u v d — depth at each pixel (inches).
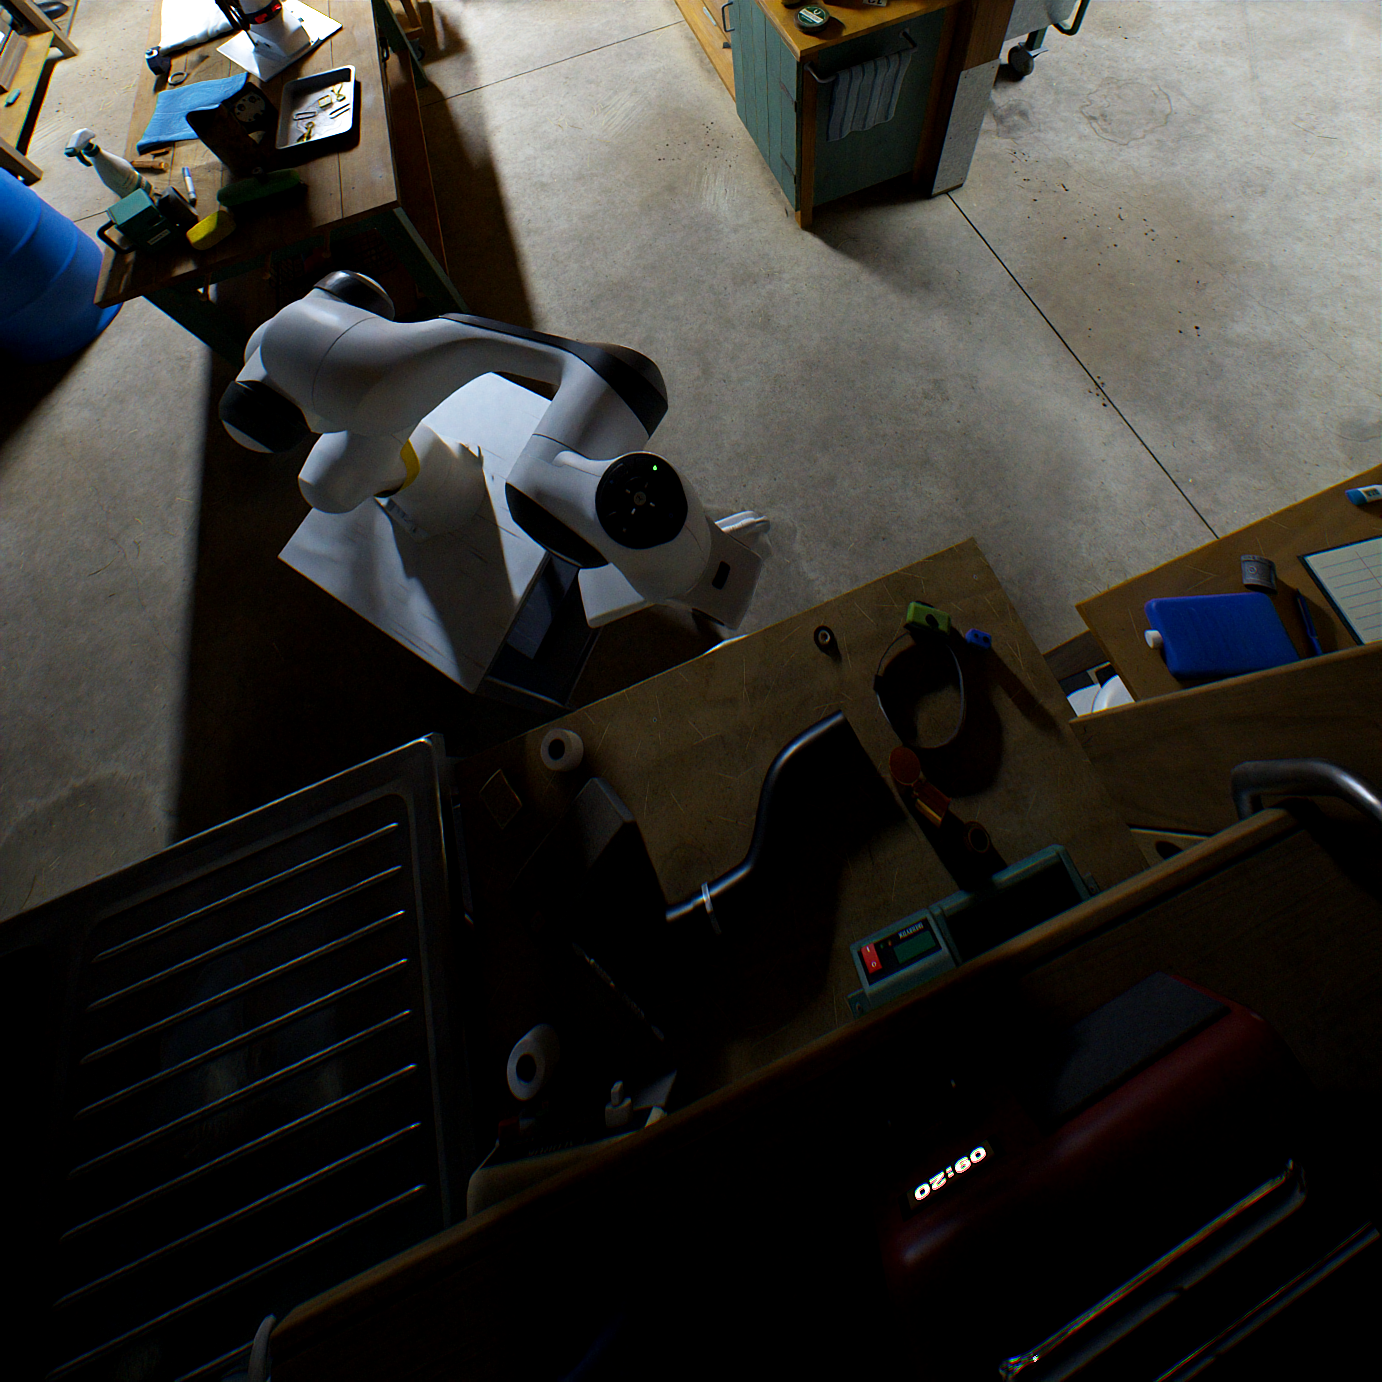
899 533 77.78
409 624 49.95
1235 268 91.64
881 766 39.90
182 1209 32.97
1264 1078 16.24
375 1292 19.52
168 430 96.01
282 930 38.38
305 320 29.77
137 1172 33.82
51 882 68.35
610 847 37.12
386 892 38.80
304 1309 19.75
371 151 79.16
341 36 92.85
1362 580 41.45
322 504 41.80
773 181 109.22
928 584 44.93
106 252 74.79
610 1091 31.39
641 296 99.74
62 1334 31.26
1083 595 72.34
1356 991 20.68
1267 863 22.43
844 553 77.24
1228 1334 14.25
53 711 77.20
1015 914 35.41
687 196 109.47
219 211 74.25
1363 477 44.94
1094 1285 14.90
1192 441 79.84
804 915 36.71
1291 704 22.67
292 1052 35.59
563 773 41.40
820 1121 20.41
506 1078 34.56
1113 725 34.83
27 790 73.10
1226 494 76.27
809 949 35.96
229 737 73.78
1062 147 106.52
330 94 85.74
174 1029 36.58
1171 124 106.66
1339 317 86.24
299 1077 35.05
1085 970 21.54
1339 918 21.56
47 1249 32.74
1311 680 21.52
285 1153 33.63
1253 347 85.31
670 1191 19.98
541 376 29.18
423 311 93.48
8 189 95.03
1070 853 36.92
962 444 82.60
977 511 78.17
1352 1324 17.55
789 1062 21.21
